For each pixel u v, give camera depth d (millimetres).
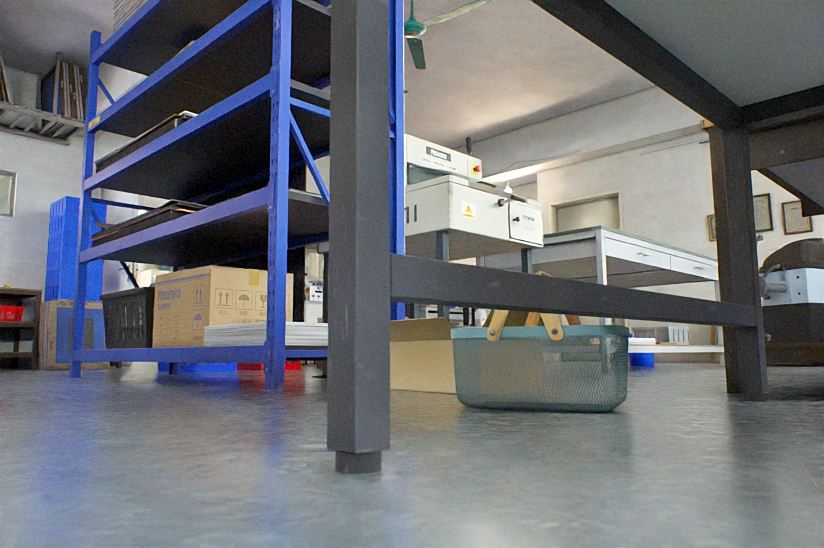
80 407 1418
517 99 7465
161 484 564
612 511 458
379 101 670
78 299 3415
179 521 438
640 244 3999
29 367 6422
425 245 3129
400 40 2584
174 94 3097
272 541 389
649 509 463
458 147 9177
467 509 467
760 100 1507
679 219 7092
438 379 1877
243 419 1131
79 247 3462
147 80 2966
